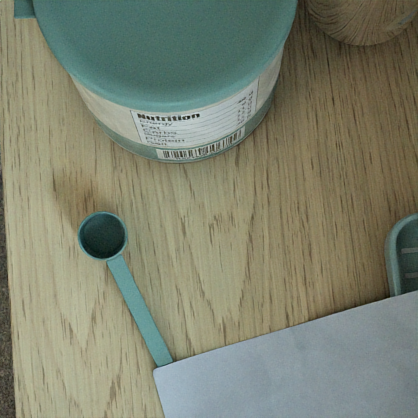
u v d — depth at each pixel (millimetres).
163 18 419
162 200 533
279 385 509
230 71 411
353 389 503
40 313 521
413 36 549
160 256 526
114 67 415
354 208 529
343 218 528
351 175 533
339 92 543
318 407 506
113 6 421
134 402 510
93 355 516
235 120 479
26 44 554
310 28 552
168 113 431
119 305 521
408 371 488
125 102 413
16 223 532
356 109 541
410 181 531
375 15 496
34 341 518
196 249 526
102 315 520
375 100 541
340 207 529
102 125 512
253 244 526
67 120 544
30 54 553
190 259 525
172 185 534
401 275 514
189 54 415
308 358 512
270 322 517
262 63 412
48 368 515
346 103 542
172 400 508
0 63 552
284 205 530
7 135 543
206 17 419
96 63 415
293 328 515
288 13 416
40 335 519
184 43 416
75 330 519
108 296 522
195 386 510
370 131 538
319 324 512
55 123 544
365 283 520
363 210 528
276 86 529
